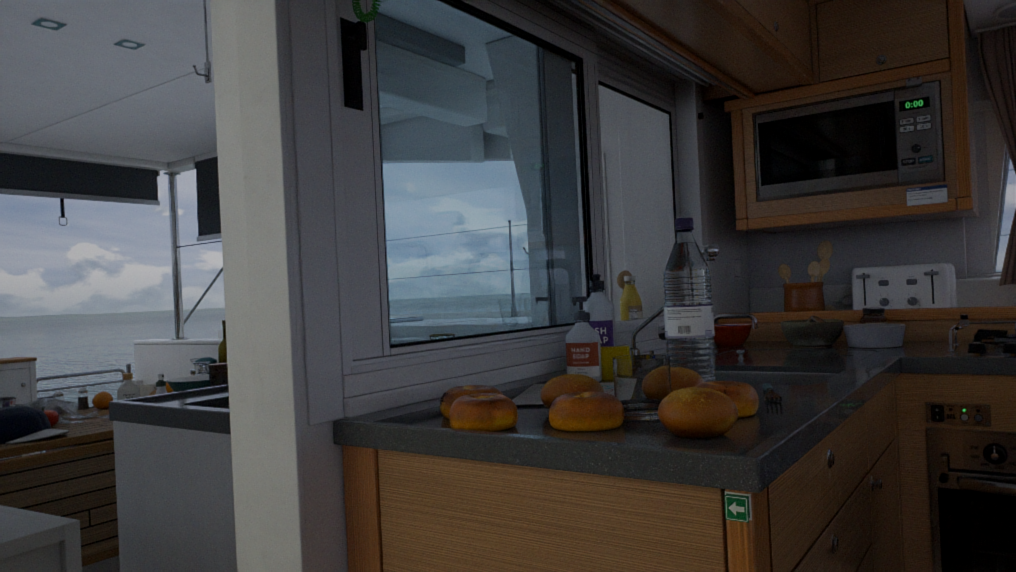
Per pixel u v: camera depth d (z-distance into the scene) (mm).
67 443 2227
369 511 1075
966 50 2154
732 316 2060
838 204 2217
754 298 2760
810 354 1879
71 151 4540
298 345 1054
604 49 2003
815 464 980
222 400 1575
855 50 2176
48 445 2184
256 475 1129
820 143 2238
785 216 2299
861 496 1229
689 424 898
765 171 2323
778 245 2719
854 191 2191
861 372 1471
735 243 2677
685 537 799
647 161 2537
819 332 2020
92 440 2286
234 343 1153
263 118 1059
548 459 879
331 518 1090
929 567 1569
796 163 2280
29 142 4265
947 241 2410
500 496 941
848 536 1132
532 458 892
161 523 1414
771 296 2724
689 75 2256
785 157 2298
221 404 1572
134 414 1460
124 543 1497
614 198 2631
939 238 2423
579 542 875
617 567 847
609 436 956
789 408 1099
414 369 1236
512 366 1469
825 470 1025
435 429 985
